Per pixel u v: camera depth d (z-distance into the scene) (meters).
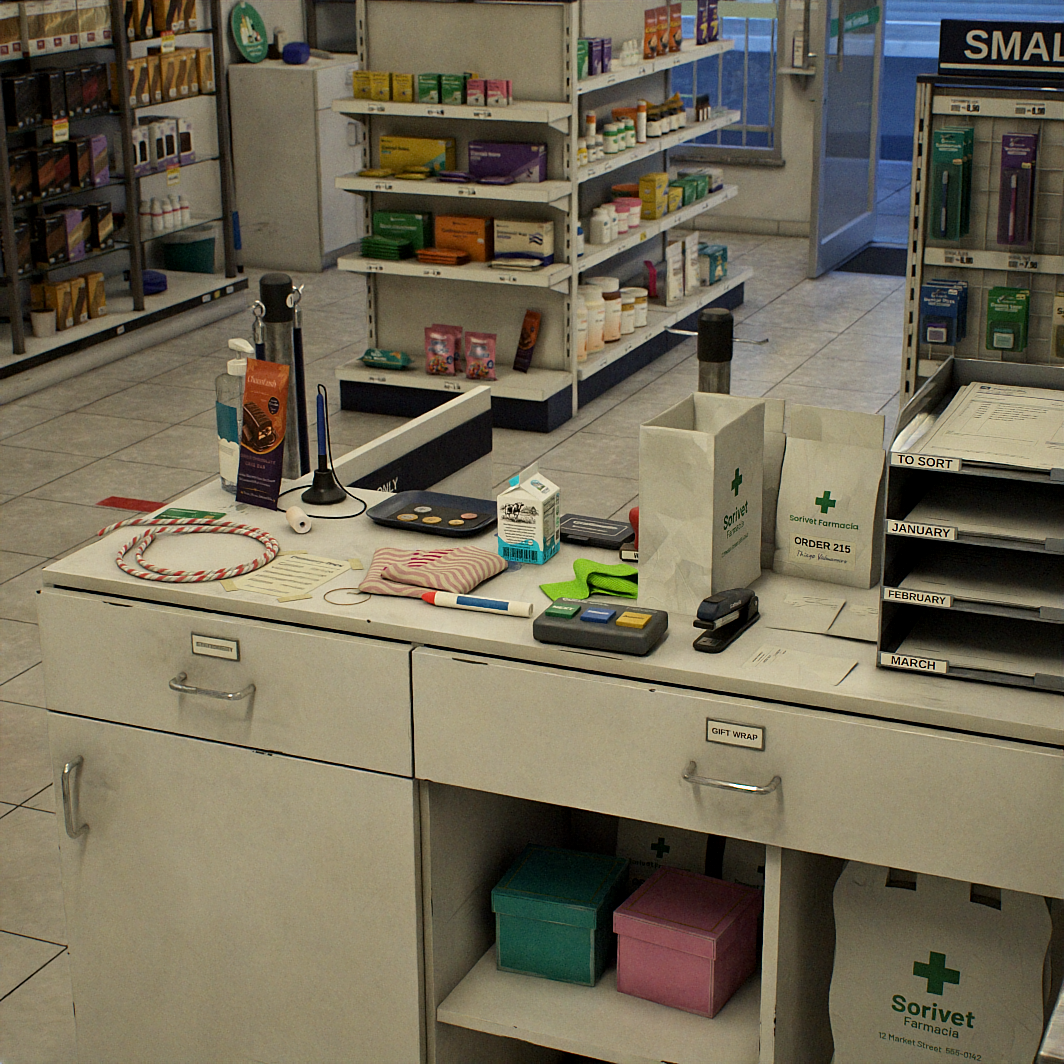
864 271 8.757
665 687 2.223
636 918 2.483
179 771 2.518
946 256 4.243
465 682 2.311
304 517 2.651
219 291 7.913
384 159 6.530
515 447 6.282
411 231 6.554
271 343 4.198
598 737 2.262
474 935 2.586
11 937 3.497
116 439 6.392
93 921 2.653
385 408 6.633
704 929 2.455
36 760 4.168
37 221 7.032
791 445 2.477
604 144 6.896
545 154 6.350
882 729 2.121
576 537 2.600
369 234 6.692
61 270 7.810
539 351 6.591
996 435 2.202
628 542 2.607
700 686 2.214
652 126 7.236
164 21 7.510
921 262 4.261
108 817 2.588
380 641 2.356
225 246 8.048
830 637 2.303
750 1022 2.468
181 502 2.786
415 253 6.573
